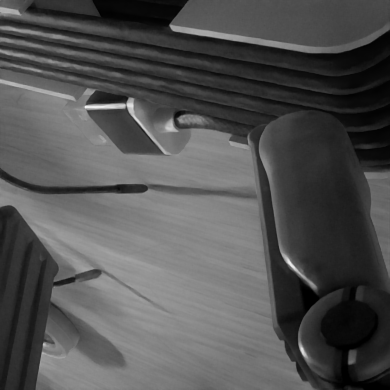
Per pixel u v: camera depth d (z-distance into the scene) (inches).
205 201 9.74
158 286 12.74
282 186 4.64
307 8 5.53
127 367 17.46
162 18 7.29
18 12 7.24
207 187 9.45
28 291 5.51
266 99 6.12
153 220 11.03
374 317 3.74
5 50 8.01
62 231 13.49
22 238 5.65
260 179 4.81
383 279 4.11
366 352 3.65
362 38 5.13
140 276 12.89
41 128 10.99
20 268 5.57
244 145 6.63
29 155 11.93
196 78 6.39
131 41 6.67
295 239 4.33
